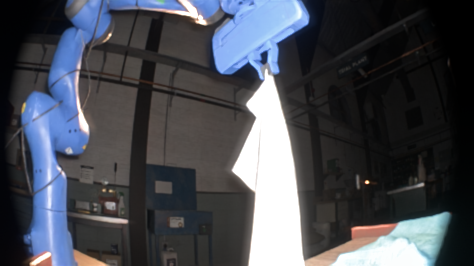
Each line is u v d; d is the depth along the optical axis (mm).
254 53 352
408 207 2438
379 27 4575
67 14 388
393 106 9635
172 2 481
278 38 334
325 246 3453
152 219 2179
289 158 293
